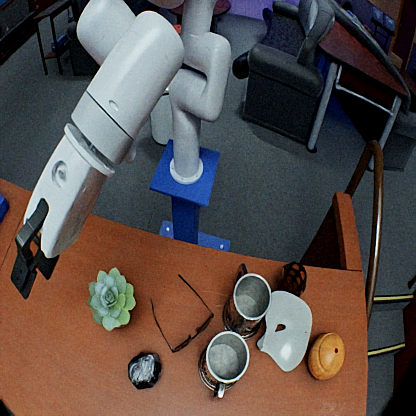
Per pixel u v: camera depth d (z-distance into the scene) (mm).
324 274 637
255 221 1621
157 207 1659
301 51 1650
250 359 514
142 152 1949
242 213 1655
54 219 206
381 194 623
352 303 574
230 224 1604
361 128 2220
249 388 471
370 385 1124
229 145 2027
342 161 1998
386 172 1960
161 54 232
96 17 242
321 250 891
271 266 658
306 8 2606
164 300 599
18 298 539
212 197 1723
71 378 448
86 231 697
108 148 233
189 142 776
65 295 575
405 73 2587
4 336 457
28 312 523
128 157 287
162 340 539
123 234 701
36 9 4990
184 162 827
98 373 471
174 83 678
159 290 613
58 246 223
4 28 3408
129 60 223
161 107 1769
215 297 608
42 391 405
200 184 870
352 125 2357
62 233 219
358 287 601
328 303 584
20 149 1957
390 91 1389
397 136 1682
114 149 238
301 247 1507
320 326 548
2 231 657
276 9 3084
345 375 453
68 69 2843
